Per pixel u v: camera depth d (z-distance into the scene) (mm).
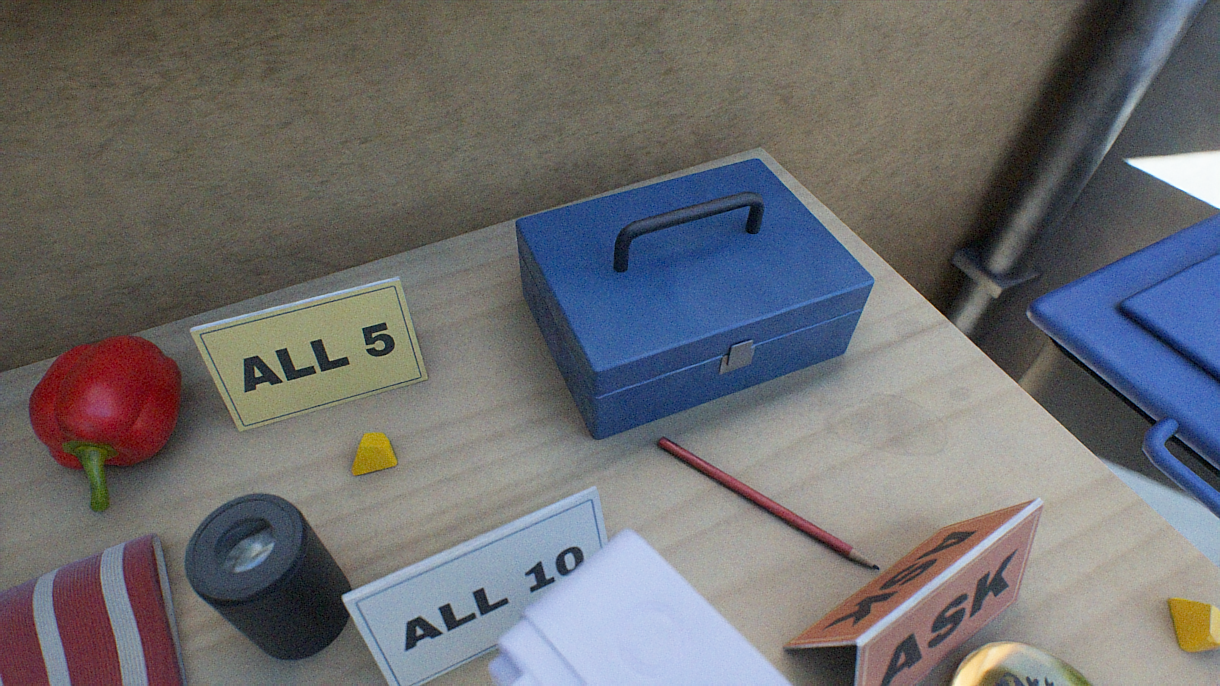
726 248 475
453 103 540
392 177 562
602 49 563
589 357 413
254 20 439
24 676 352
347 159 534
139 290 533
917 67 741
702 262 466
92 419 393
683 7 568
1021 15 756
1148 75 785
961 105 822
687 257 469
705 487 441
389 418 475
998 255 1013
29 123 425
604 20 546
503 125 573
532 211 651
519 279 563
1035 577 401
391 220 590
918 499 434
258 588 311
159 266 527
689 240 480
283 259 570
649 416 465
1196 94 858
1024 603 391
